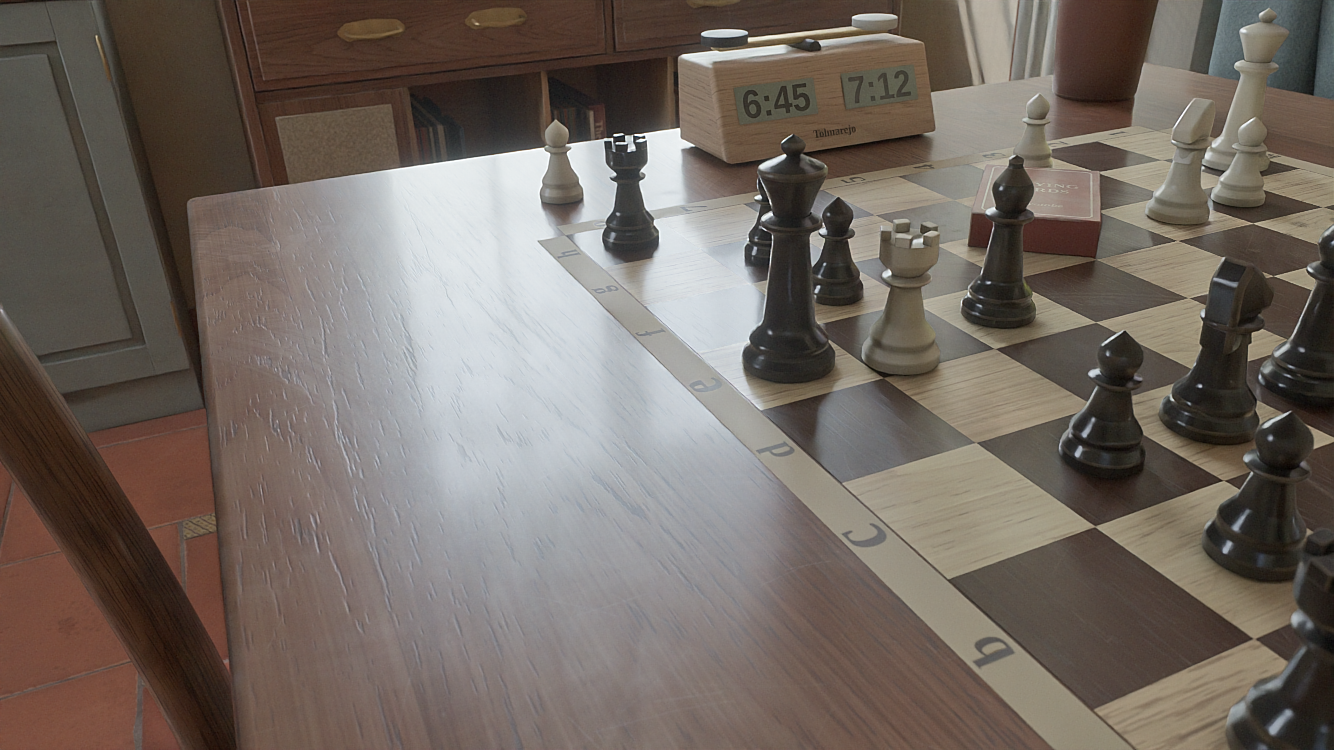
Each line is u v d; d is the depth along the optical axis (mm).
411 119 1791
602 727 245
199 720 512
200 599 1440
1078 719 242
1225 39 1521
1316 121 727
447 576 298
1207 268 488
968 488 329
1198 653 260
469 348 435
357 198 631
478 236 562
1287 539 280
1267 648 261
